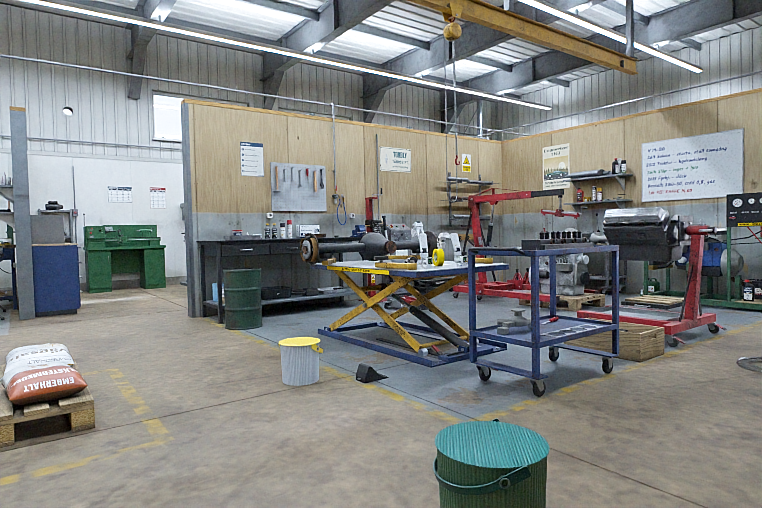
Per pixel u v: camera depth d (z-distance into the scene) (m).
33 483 1.908
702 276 6.417
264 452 2.147
